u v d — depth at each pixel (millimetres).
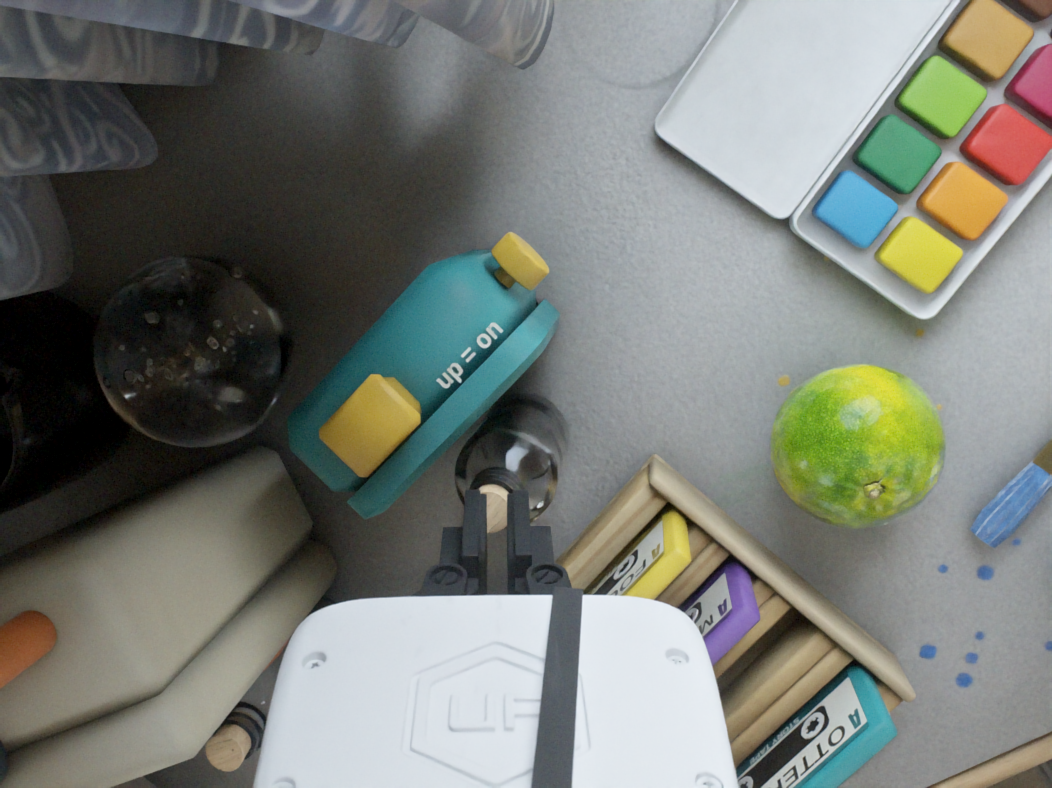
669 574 333
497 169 379
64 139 295
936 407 339
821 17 346
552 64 367
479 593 266
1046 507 376
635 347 387
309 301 404
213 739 341
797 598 365
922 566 389
